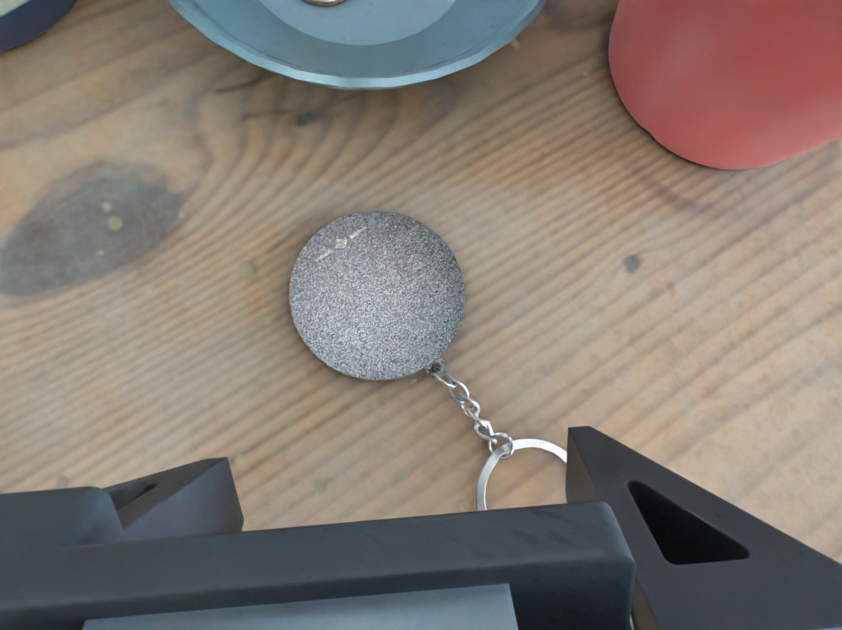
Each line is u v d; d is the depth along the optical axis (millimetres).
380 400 178
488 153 200
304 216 188
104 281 178
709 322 194
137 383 172
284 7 198
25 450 165
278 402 175
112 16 197
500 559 59
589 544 59
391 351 177
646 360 189
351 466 173
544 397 183
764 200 206
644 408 185
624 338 190
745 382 190
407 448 175
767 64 147
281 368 177
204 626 58
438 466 175
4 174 182
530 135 203
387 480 173
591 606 61
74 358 172
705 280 197
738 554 90
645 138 207
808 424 189
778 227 204
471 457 177
